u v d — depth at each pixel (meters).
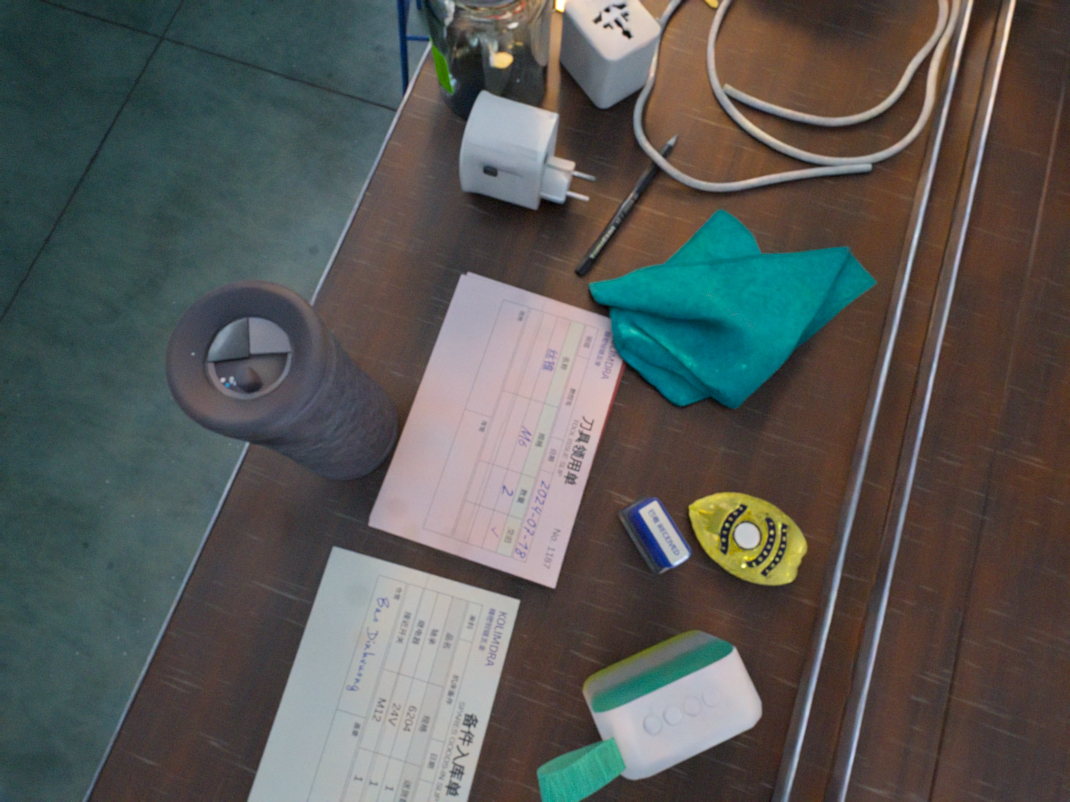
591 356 0.463
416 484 0.443
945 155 0.506
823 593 0.425
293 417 0.286
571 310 0.472
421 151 0.509
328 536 0.441
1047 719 0.412
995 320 0.474
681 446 0.454
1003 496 0.445
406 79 1.512
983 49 0.528
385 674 0.419
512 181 0.460
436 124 0.515
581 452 0.447
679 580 0.433
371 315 0.478
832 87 0.521
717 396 0.452
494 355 0.464
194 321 0.292
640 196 0.499
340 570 0.435
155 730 0.413
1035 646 0.422
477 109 0.437
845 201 0.497
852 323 0.474
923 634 0.424
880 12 0.537
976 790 0.403
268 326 0.298
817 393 0.462
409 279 0.484
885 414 0.458
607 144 0.510
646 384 0.464
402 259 0.488
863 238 0.490
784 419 0.458
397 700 0.416
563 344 0.466
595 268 0.485
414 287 0.482
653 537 0.388
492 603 0.429
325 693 0.417
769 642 0.424
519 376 0.460
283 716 0.414
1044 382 0.463
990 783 0.404
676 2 0.534
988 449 0.452
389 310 0.478
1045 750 0.408
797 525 0.441
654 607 0.429
